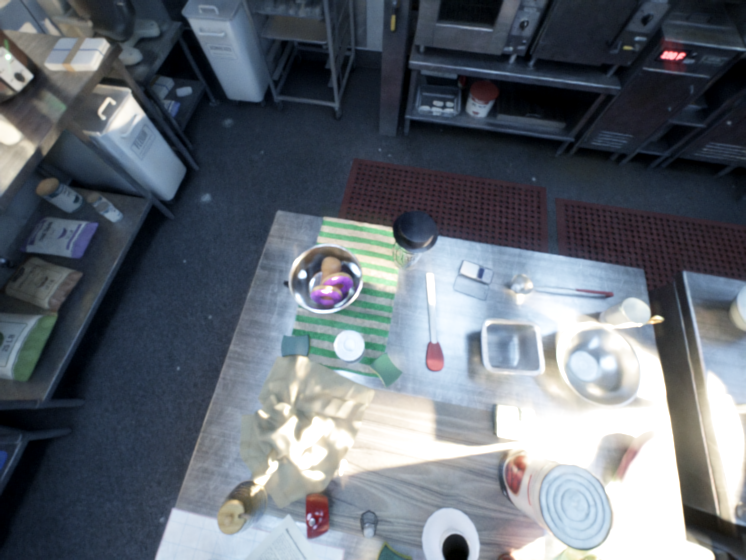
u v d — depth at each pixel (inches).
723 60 62.49
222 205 87.70
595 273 43.43
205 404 68.05
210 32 78.68
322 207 87.43
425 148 95.59
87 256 70.41
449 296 42.15
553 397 37.31
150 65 75.20
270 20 82.19
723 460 33.41
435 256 44.42
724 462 33.32
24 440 56.64
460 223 84.97
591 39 63.66
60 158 72.39
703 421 36.04
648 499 33.38
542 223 85.04
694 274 41.69
